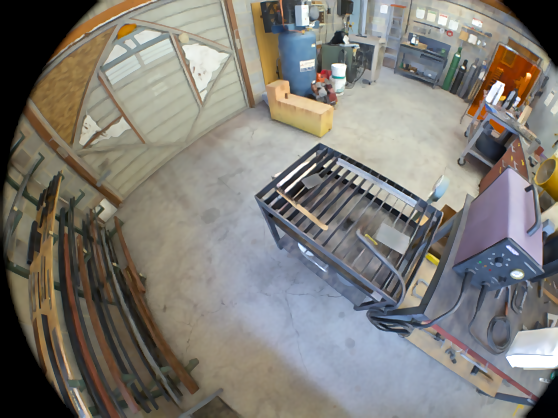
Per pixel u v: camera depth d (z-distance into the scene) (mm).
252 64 2472
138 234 1827
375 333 1249
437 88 3544
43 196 883
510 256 359
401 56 3772
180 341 1261
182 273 1575
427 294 684
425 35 2900
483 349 430
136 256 1682
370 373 1098
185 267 1605
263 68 2650
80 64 781
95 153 1509
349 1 2635
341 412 963
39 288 452
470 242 558
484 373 760
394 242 781
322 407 995
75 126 1117
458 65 2918
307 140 2405
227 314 1385
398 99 3050
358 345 1217
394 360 1125
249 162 2254
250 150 2377
